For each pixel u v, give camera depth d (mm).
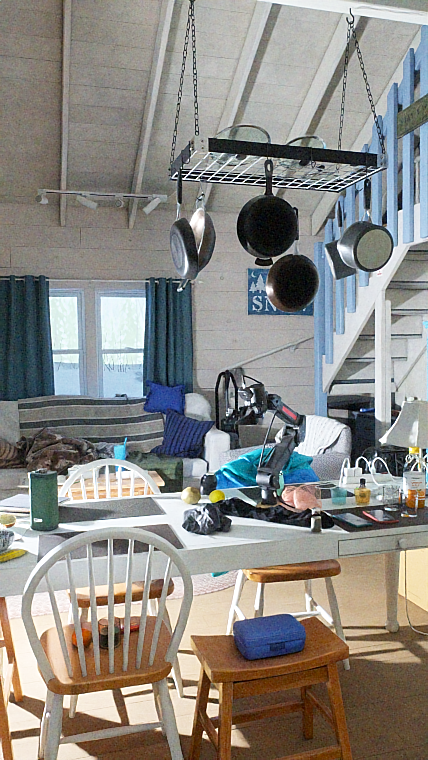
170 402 5781
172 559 1779
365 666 2705
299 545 2086
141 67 4636
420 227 4185
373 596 3466
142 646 1818
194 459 5408
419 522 2244
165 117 5101
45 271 5885
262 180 2667
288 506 2508
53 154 5305
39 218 5852
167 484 5242
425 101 4059
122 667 1840
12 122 4940
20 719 2352
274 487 2465
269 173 2301
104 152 5362
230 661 1873
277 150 2326
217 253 6331
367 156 2445
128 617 1776
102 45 4427
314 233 6565
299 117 5229
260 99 5062
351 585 3632
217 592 3556
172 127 5209
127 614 1772
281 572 2604
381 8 2599
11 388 5735
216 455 5368
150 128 4950
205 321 6334
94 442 5616
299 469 2998
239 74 4689
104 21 4262
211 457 5372
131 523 2294
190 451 5450
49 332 5880
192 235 2298
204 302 6320
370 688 2530
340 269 2586
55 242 5898
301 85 4988
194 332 6307
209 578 3758
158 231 6155
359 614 3234
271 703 2433
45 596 3514
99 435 5665
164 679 1879
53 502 2219
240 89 4719
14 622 3200
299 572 2604
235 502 2444
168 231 6182
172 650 1865
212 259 6320
